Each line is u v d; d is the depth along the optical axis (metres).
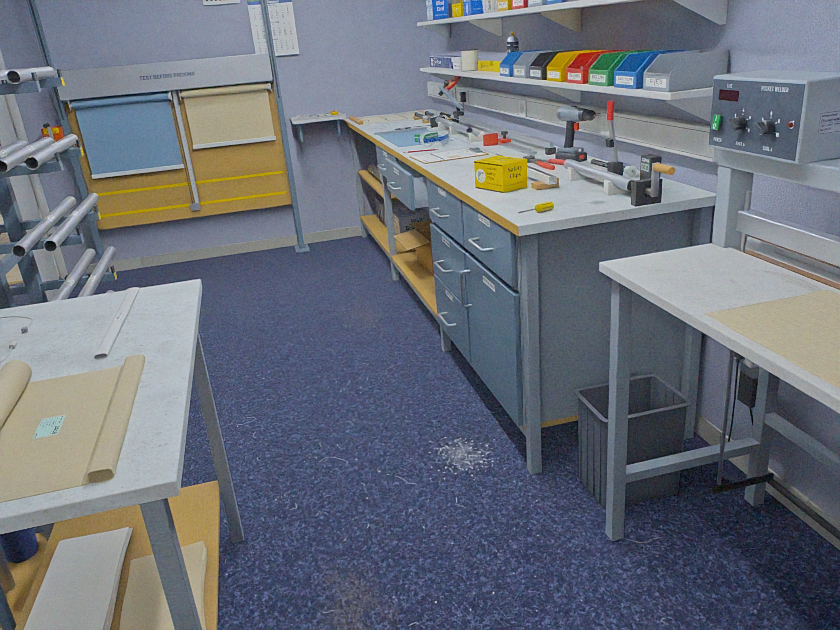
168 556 1.112
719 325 1.374
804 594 1.822
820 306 1.416
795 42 1.812
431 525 2.188
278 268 4.828
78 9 4.464
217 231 5.171
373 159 5.272
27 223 2.542
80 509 1.011
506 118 3.846
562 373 2.323
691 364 2.393
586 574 1.944
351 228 5.408
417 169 3.110
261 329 3.816
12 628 1.837
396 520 2.225
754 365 2.180
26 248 2.086
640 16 2.457
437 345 3.431
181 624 1.164
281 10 4.738
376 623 1.845
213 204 4.998
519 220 2.076
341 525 2.225
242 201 5.042
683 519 2.121
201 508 2.010
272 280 4.594
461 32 4.336
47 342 1.587
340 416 2.866
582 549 2.036
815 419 1.969
